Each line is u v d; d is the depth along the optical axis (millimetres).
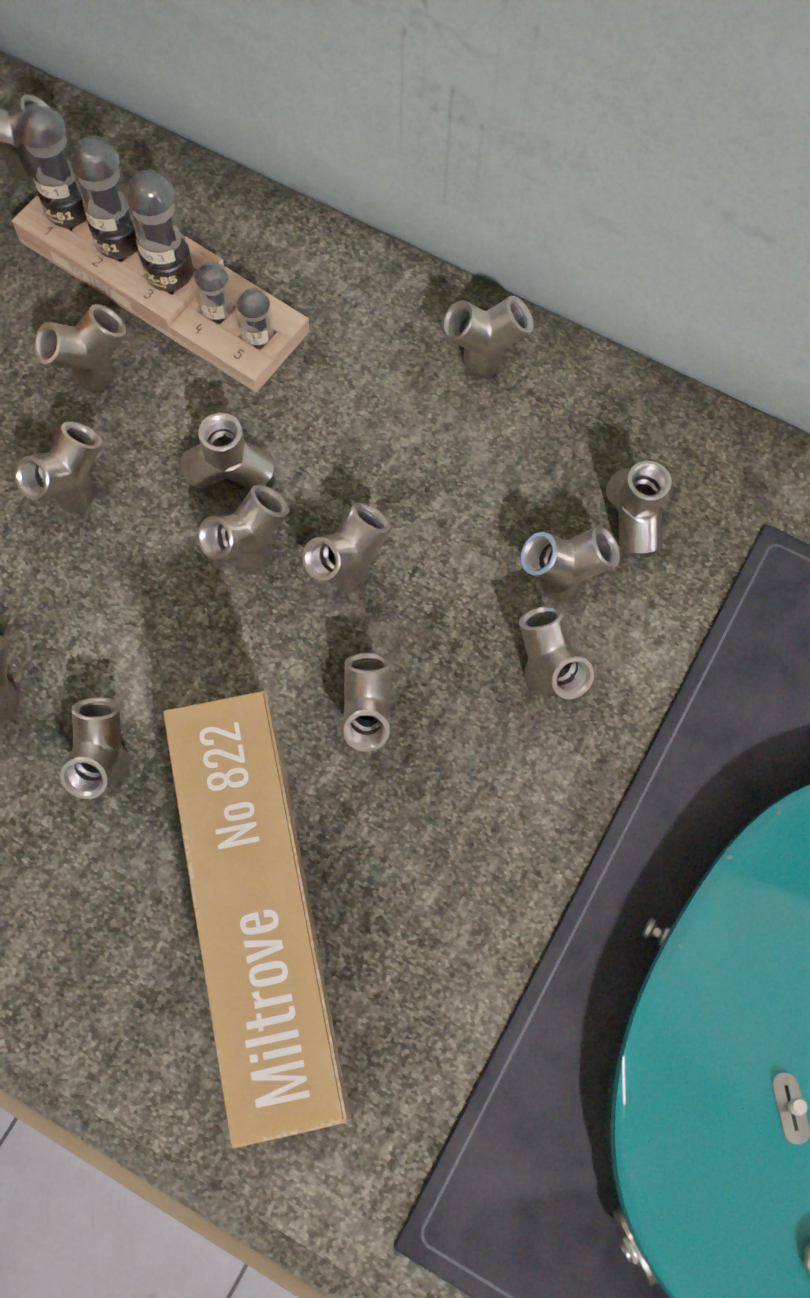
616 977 703
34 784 740
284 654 772
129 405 832
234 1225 659
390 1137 675
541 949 711
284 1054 547
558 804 741
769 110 634
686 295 784
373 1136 675
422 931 714
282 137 857
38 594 783
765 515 811
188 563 792
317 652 773
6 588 784
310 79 792
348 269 873
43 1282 1359
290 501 809
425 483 815
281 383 840
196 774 591
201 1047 690
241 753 595
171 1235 1378
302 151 859
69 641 773
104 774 689
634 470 754
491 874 726
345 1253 655
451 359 849
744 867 681
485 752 752
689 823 735
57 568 790
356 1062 688
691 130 670
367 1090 683
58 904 716
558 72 683
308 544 742
